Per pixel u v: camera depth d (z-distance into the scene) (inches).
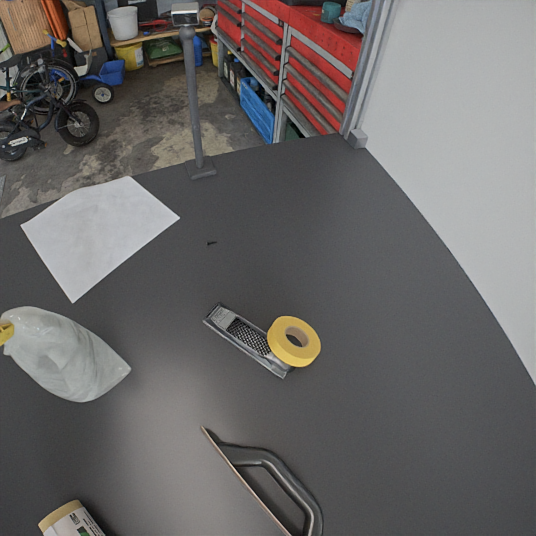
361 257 23.35
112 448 15.33
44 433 15.21
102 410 16.43
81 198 25.10
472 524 13.34
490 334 20.30
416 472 15.33
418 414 17.24
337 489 14.90
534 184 15.45
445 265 23.44
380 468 15.52
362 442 16.35
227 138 80.40
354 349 19.47
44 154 75.38
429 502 14.31
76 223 23.62
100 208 24.57
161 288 21.04
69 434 15.41
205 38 117.82
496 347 19.74
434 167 23.21
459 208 22.05
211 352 18.91
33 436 15.00
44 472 13.98
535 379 18.07
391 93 24.68
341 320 20.52
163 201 25.27
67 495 13.51
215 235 23.67
